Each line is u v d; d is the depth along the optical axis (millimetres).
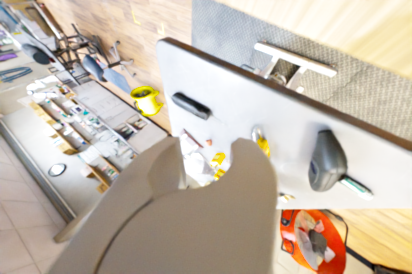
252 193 52
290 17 143
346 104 793
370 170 182
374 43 123
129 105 3580
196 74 255
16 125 3419
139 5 1212
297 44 741
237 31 874
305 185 286
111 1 1390
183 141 569
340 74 720
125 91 3083
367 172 187
